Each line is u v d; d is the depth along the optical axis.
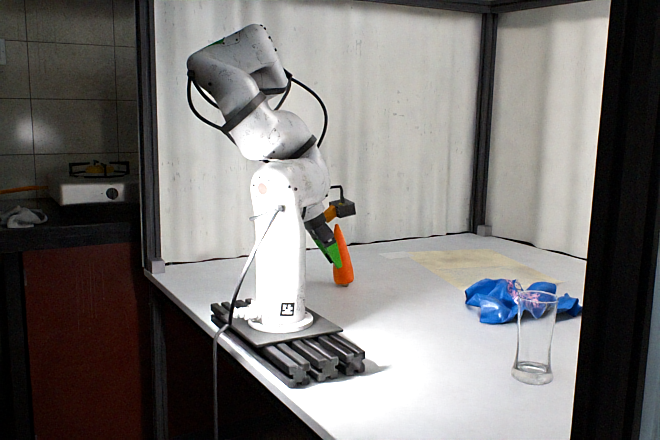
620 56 0.496
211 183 1.925
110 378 2.082
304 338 1.205
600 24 1.950
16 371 1.936
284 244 1.202
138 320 2.096
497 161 2.342
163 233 1.884
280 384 1.106
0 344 2.453
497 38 2.306
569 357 1.249
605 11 1.935
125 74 2.504
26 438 1.982
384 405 1.037
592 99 1.991
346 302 1.563
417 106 2.246
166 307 2.134
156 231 1.802
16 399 1.949
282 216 1.189
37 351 1.959
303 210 1.483
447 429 0.965
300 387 1.096
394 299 1.594
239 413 2.334
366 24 2.087
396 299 1.594
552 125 2.119
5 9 2.272
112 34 2.457
